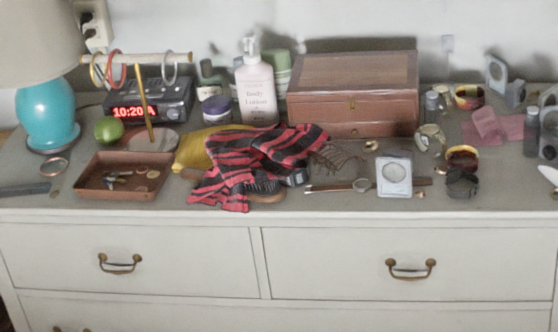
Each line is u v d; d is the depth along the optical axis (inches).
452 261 64.45
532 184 62.83
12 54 67.13
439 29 75.18
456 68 76.99
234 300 70.12
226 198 64.64
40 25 67.02
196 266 68.77
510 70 76.16
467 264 64.38
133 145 72.76
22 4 65.79
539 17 72.84
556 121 66.03
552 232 61.54
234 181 64.48
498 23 73.87
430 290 66.35
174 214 65.41
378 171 62.85
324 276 67.22
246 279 68.67
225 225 65.92
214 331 72.57
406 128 69.09
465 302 66.45
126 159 71.06
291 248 66.18
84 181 68.99
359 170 66.93
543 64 75.24
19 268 72.43
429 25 75.13
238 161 66.35
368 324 69.33
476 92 73.89
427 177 65.14
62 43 68.77
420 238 63.73
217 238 66.80
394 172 62.38
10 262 72.22
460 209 61.44
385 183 62.99
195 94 78.54
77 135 75.48
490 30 74.37
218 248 67.35
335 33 77.08
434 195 63.18
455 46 75.82
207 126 75.01
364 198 63.89
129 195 66.32
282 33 77.93
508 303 65.83
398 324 68.83
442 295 66.44
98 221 67.83
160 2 78.07
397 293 67.03
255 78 71.05
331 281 67.39
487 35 74.69
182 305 71.47
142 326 73.73
